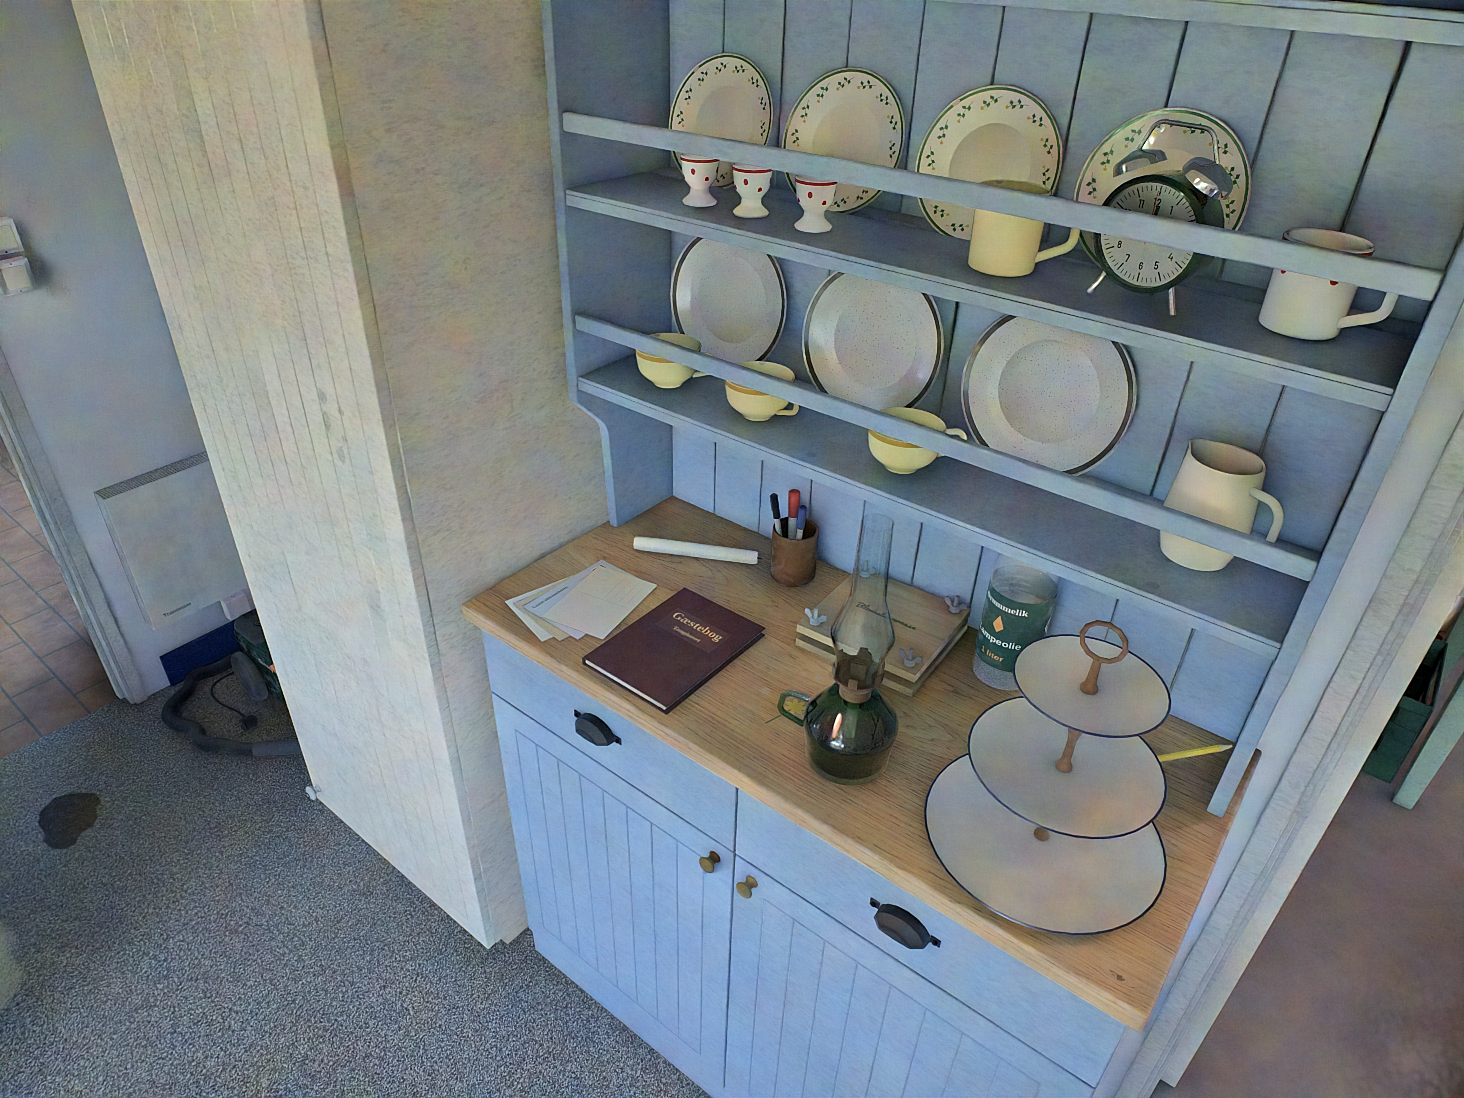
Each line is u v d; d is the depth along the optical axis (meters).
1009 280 0.928
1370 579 0.997
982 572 1.299
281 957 1.833
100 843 2.045
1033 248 0.923
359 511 1.333
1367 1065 1.700
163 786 2.187
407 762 1.643
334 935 1.878
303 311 1.189
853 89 1.112
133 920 1.889
